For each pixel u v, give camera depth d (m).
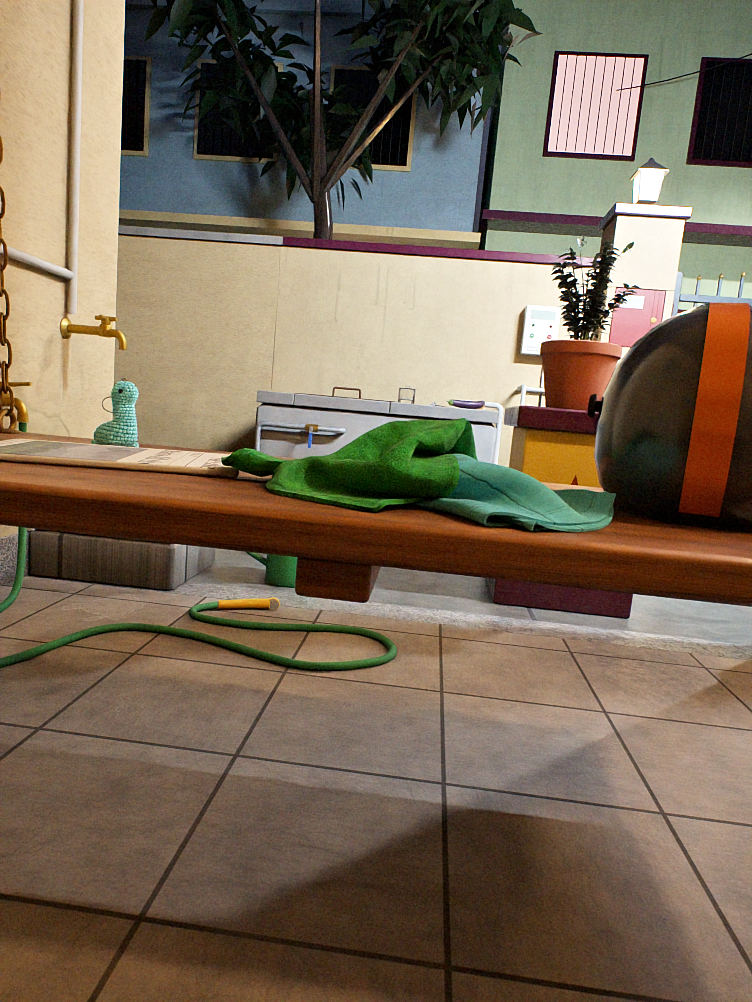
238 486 0.583
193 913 0.628
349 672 1.235
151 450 0.762
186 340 3.967
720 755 1.039
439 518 0.502
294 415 3.149
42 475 0.542
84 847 0.704
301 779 0.869
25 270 1.555
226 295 3.908
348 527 0.470
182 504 0.481
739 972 0.616
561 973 0.597
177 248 3.899
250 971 0.570
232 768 0.880
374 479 0.532
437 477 0.525
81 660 1.181
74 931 0.595
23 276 1.550
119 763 0.868
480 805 0.846
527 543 0.459
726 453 0.540
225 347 3.950
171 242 3.897
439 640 1.456
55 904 0.624
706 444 0.545
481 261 3.742
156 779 0.840
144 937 0.596
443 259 3.761
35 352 1.625
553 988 0.580
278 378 3.944
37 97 1.536
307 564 0.492
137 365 4.017
